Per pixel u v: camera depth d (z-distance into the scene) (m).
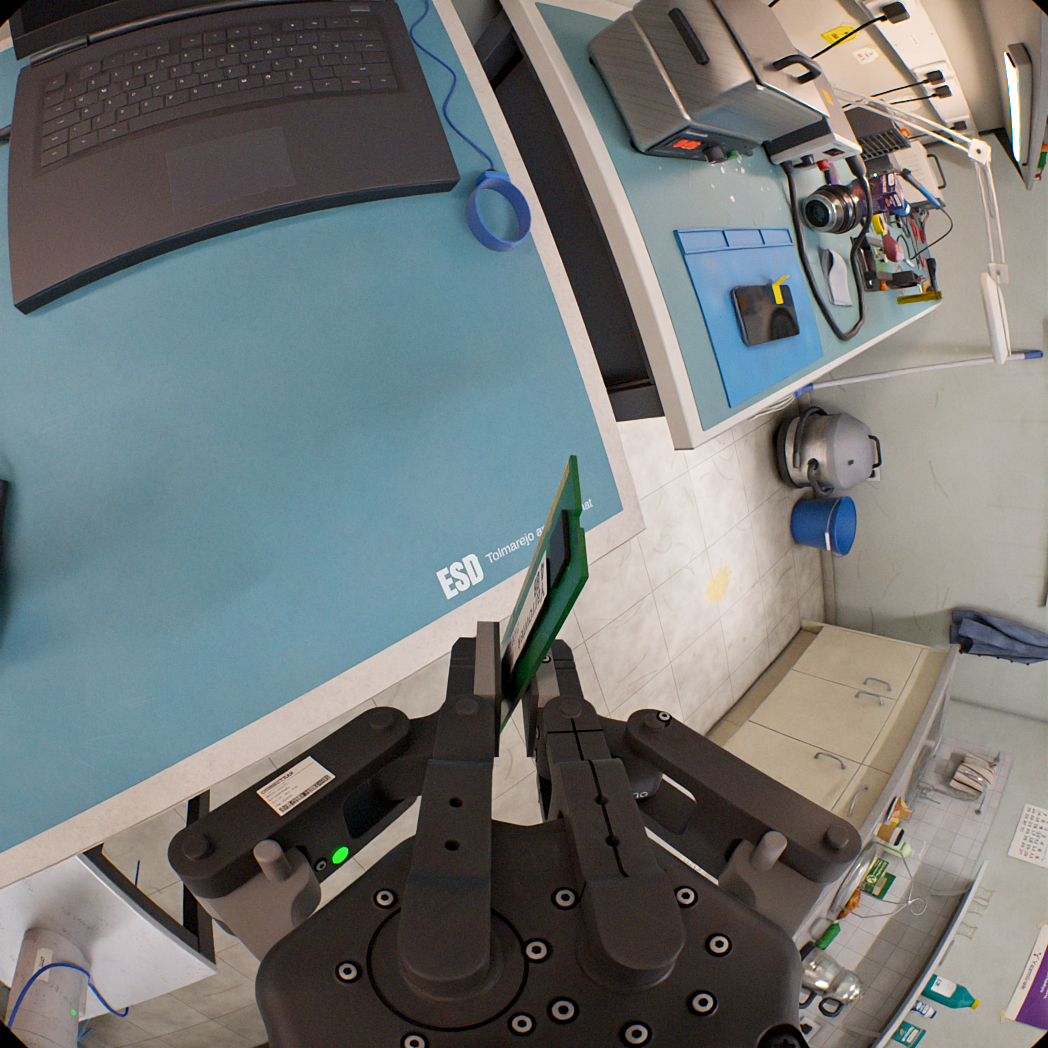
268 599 0.296
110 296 0.215
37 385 0.195
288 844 0.068
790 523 2.205
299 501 0.303
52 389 0.202
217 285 0.256
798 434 1.877
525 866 0.067
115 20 0.127
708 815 0.083
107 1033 0.596
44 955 0.204
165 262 0.233
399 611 0.347
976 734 1.644
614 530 0.451
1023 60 0.179
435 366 0.345
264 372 0.282
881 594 2.183
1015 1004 0.460
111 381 0.226
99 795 0.223
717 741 1.934
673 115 0.349
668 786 0.105
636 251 0.430
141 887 0.817
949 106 0.612
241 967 0.955
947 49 0.393
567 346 0.405
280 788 0.074
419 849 0.063
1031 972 0.521
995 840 1.120
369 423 0.324
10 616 0.192
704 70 0.294
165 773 0.256
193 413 0.259
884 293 0.844
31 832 0.184
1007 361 1.222
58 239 0.170
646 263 0.438
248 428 0.280
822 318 0.648
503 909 0.059
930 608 1.938
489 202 0.353
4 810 0.172
